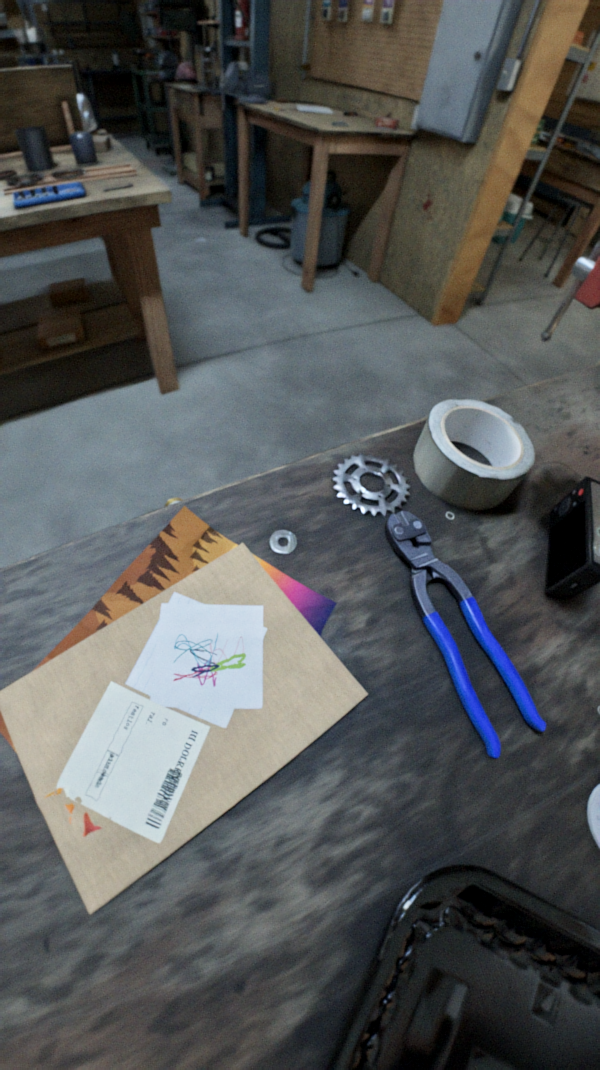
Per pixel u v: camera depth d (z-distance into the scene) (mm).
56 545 1288
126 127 5423
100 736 227
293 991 167
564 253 3445
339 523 334
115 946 171
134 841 197
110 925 176
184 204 3285
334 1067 130
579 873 201
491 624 292
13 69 1002
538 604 304
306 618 286
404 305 2385
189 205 3272
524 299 2661
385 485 355
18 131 1060
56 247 2648
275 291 2354
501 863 204
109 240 1920
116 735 228
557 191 3800
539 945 177
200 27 2965
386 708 254
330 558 315
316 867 200
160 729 233
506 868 203
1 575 284
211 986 165
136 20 4379
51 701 235
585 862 204
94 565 296
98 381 1771
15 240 972
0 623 263
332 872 199
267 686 254
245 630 273
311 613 288
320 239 2323
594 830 212
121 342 1957
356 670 268
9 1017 149
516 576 317
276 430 1658
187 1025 155
